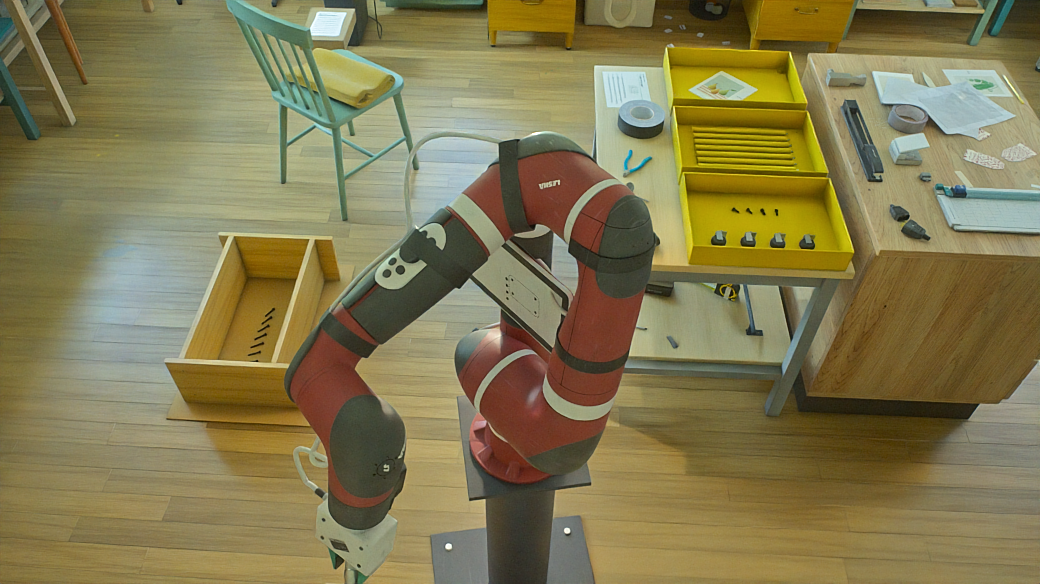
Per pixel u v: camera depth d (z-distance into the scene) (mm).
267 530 2405
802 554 2360
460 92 3931
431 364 2823
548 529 1844
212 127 3739
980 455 2583
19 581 2293
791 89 2667
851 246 2097
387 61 4115
